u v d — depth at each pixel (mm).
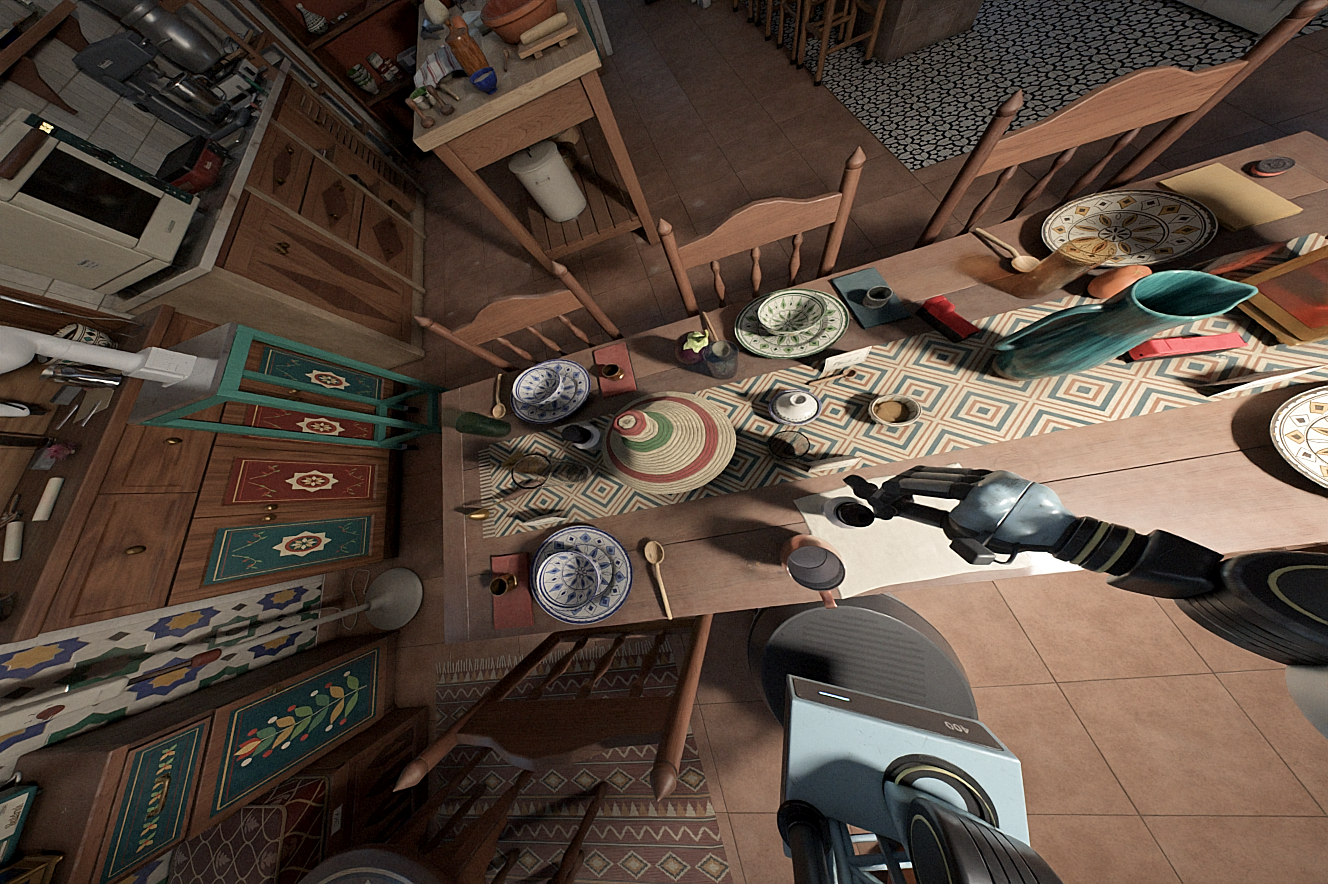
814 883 395
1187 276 318
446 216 2483
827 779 486
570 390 708
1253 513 388
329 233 1729
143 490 979
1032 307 522
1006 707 890
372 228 2021
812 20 2052
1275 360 425
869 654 771
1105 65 1427
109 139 1448
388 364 2017
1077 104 467
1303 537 372
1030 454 463
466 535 669
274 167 1592
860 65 1826
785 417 536
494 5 1142
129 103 1551
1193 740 790
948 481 299
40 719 747
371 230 2008
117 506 932
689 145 1996
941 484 295
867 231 1476
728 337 655
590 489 626
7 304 1011
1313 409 390
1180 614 860
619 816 1032
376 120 2735
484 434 674
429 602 1463
